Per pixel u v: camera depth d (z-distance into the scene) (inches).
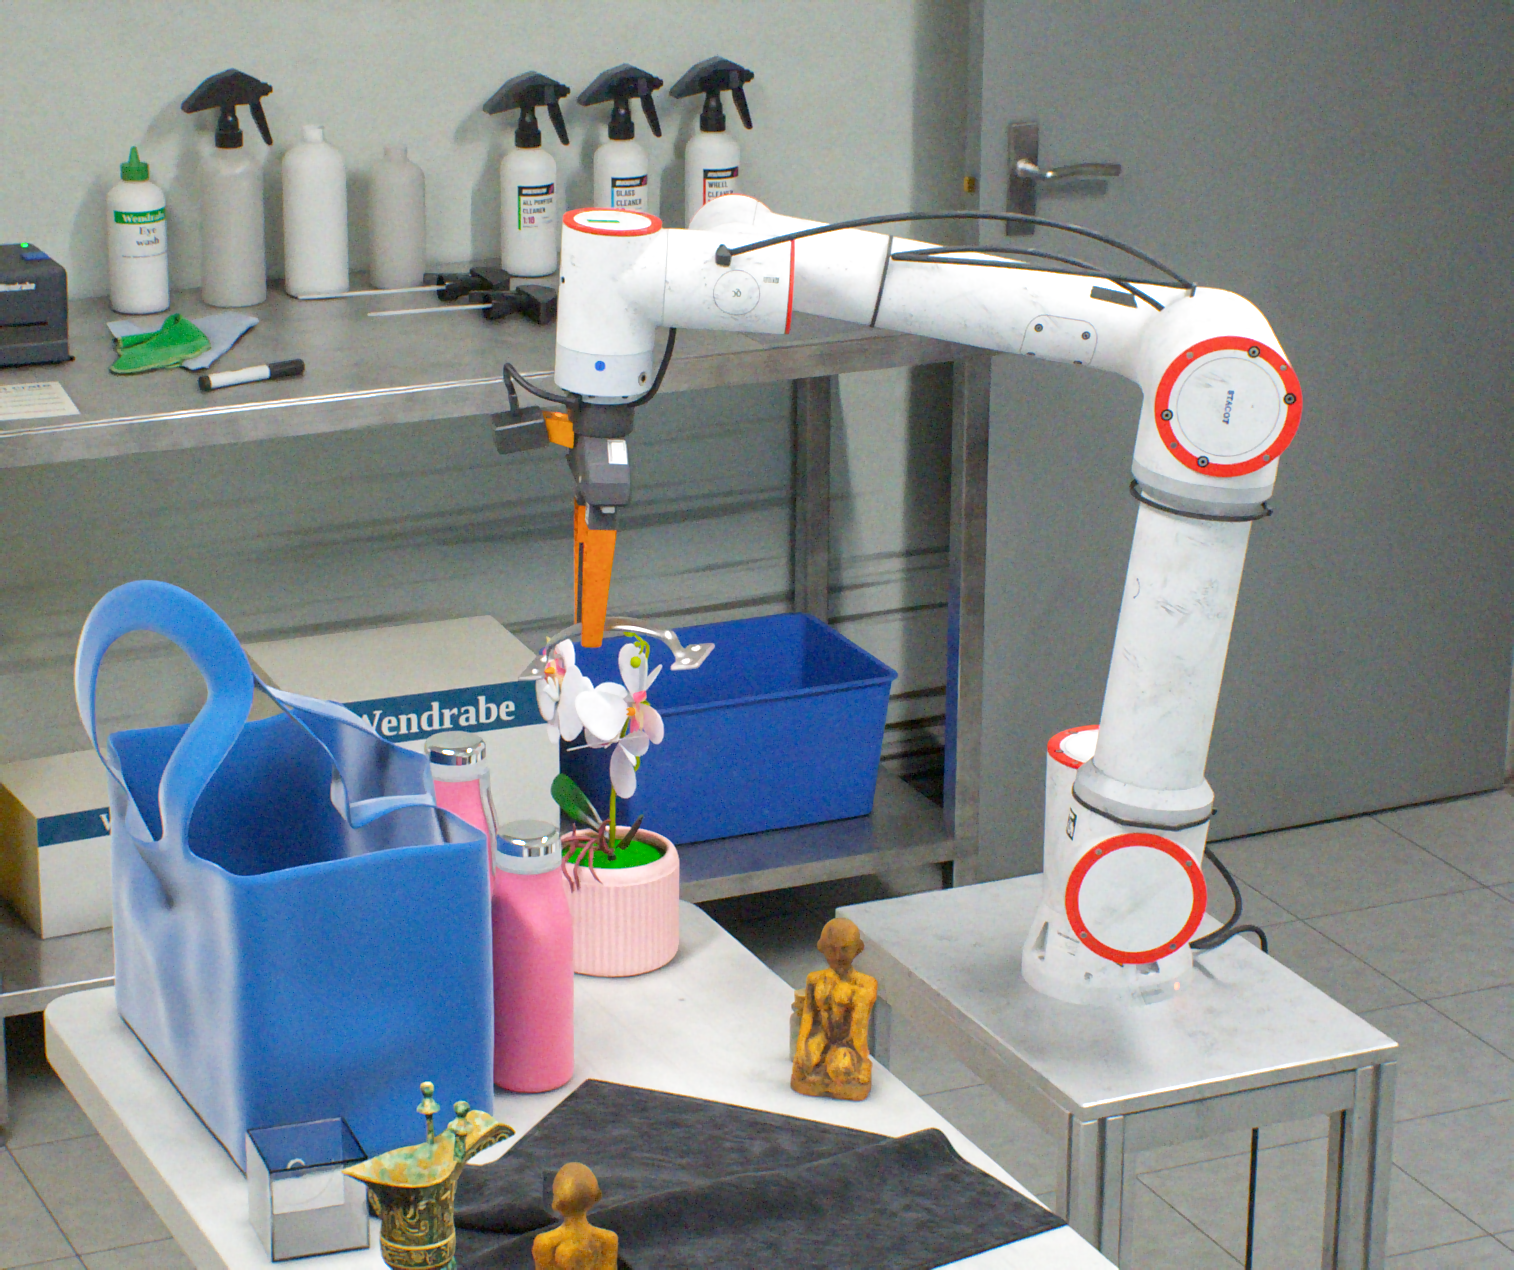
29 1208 192.18
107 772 137.61
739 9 219.38
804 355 201.78
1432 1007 214.59
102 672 215.70
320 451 217.04
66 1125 200.55
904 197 226.71
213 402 190.95
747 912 226.19
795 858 212.45
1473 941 222.86
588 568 134.58
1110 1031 140.55
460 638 213.26
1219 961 146.25
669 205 221.08
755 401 226.67
